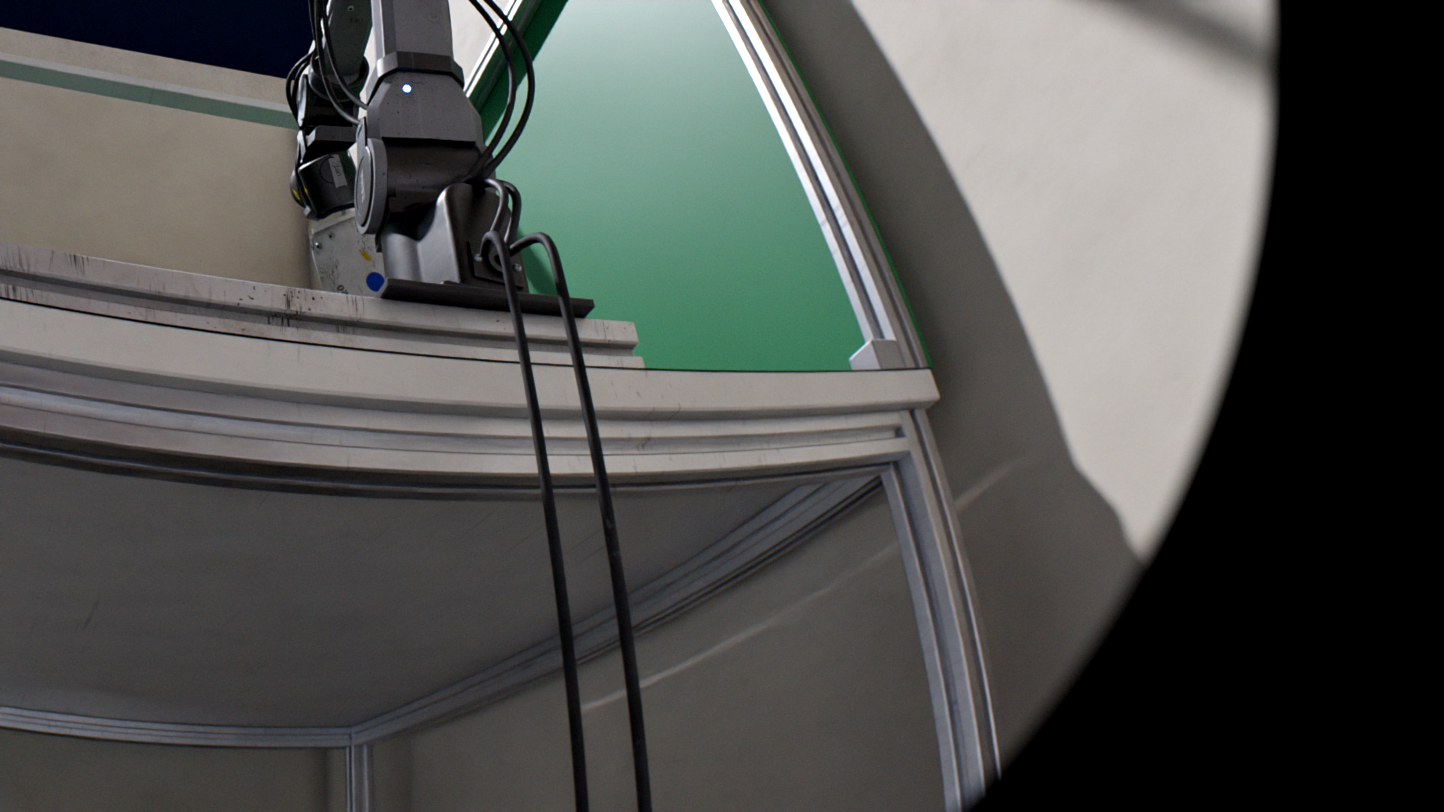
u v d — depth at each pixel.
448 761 1.058
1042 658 0.331
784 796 0.501
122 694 0.985
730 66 0.836
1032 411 0.431
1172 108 0.361
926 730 0.400
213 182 2.483
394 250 0.572
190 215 2.388
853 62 0.714
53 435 0.391
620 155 1.009
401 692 0.982
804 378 0.482
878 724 0.449
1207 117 0.328
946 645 0.369
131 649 0.798
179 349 0.426
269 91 2.777
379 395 0.429
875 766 0.428
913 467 0.456
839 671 0.517
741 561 0.592
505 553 0.598
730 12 0.811
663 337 0.853
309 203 1.012
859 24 0.712
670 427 0.454
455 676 0.925
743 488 0.462
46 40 2.728
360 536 0.560
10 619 0.739
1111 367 0.371
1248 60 0.296
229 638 0.755
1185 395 0.299
